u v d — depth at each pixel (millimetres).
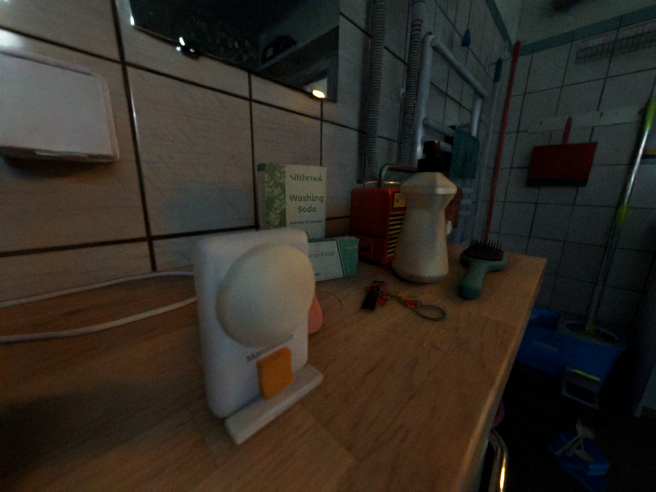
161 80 308
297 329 147
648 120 1108
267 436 119
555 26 1304
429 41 610
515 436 961
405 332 206
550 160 1340
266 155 428
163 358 170
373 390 147
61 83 221
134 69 289
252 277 106
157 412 130
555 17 1300
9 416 127
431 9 726
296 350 150
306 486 100
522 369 1317
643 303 1232
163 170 325
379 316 230
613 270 1284
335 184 563
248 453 111
